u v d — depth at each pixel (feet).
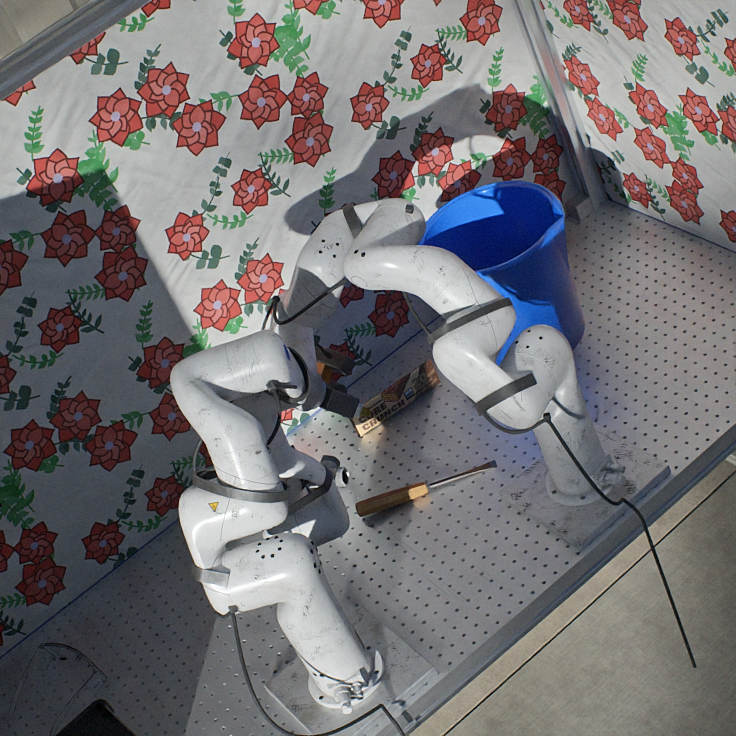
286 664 8.366
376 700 7.872
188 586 9.140
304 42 8.893
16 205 8.266
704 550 11.422
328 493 8.145
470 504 8.780
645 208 10.148
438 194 9.826
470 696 11.206
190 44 8.497
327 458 9.346
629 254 9.956
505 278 8.942
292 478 8.312
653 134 9.485
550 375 7.825
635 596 11.341
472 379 7.722
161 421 9.279
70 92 8.206
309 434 9.771
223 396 7.521
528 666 11.219
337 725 7.839
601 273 9.914
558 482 8.405
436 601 8.317
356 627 8.308
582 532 8.226
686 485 8.518
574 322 9.397
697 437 8.515
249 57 8.730
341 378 9.921
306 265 8.125
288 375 7.552
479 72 9.662
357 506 8.953
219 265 9.116
